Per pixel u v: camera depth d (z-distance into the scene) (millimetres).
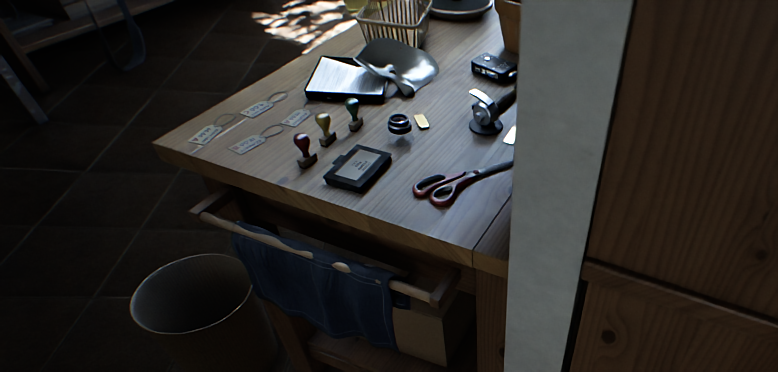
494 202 903
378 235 876
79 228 1784
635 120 516
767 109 466
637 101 502
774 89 452
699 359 726
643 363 775
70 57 2480
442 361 1354
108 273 1668
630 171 558
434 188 901
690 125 500
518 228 673
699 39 445
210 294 1458
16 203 1828
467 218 868
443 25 1361
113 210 1853
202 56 2622
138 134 2153
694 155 520
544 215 643
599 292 703
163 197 1925
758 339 661
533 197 629
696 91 476
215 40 2744
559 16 472
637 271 653
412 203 879
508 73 1178
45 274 1642
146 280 1303
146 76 2446
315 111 1034
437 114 1072
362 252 1014
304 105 1042
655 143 526
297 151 942
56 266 1666
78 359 1461
